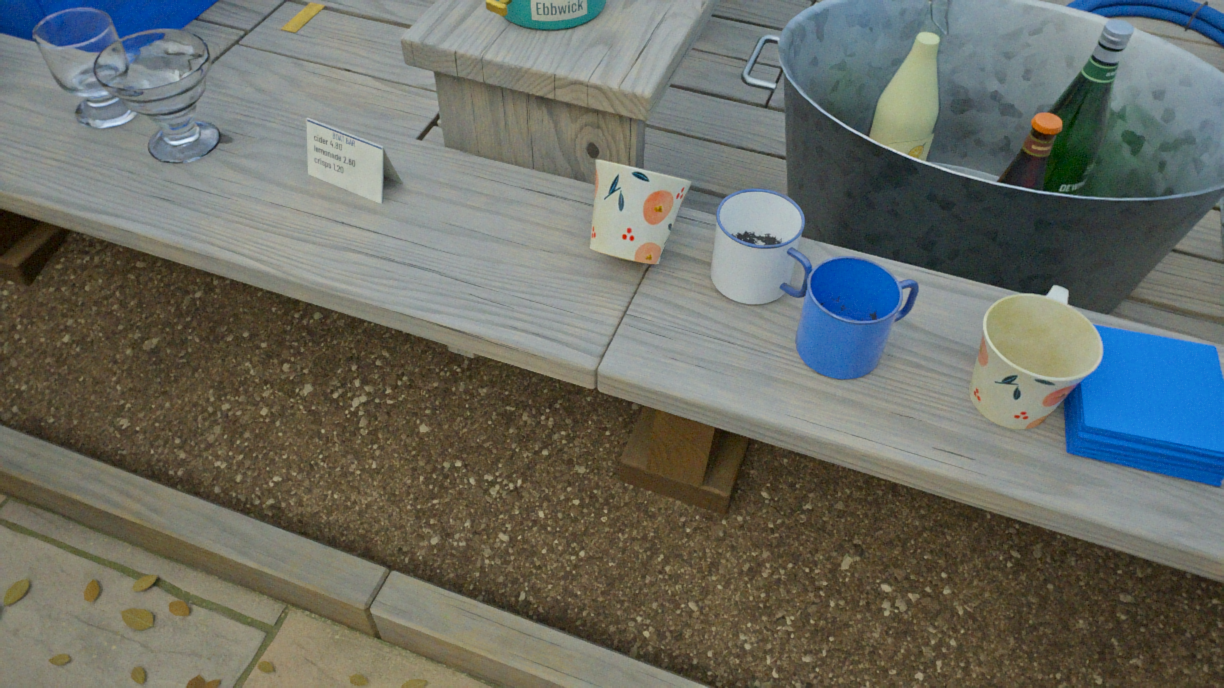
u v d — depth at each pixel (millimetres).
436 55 989
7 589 1610
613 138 1017
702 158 1329
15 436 1701
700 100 1423
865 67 1227
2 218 1912
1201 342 889
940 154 1313
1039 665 1487
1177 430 773
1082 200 923
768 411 828
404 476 1718
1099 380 807
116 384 1849
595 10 1010
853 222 1079
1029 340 833
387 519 1688
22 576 1635
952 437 813
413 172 1037
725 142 1358
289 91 1420
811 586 1570
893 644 1521
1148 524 760
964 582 1550
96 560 1661
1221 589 1514
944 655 1507
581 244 966
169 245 965
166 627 1578
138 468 1769
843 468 1650
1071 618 1511
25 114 1095
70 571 1642
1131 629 1496
